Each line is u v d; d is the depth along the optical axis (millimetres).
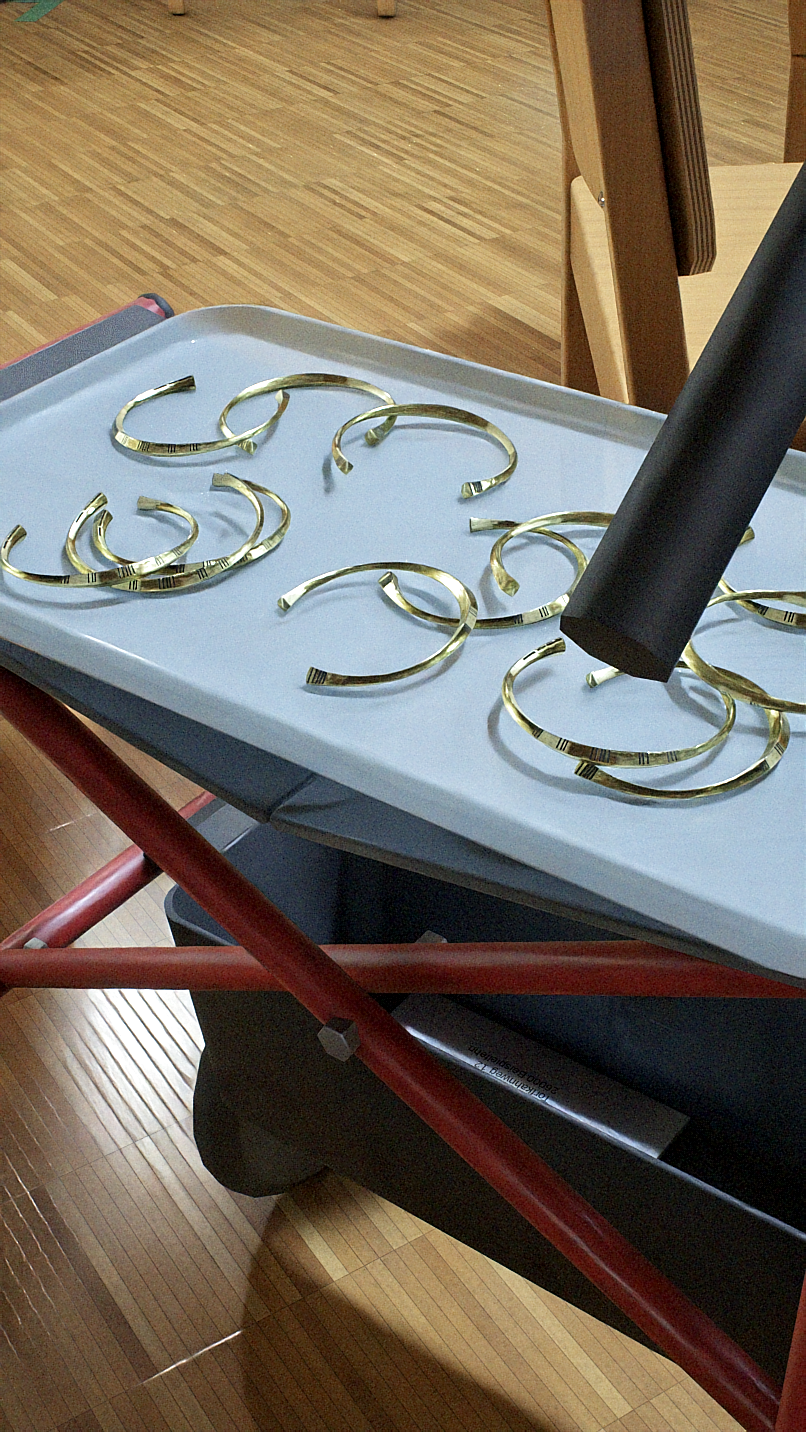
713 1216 727
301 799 571
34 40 3228
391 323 2191
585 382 1322
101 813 1454
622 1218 767
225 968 736
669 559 171
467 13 3253
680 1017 898
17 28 3295
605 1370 1029
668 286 861
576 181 1219
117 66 3081
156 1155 1169
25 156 2732
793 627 575
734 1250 731
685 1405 1010
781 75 2895
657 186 835
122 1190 1147
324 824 557
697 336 1015
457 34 3151
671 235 849
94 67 3082
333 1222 1120
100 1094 1213
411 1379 1030
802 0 1335
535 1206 627
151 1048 1245
